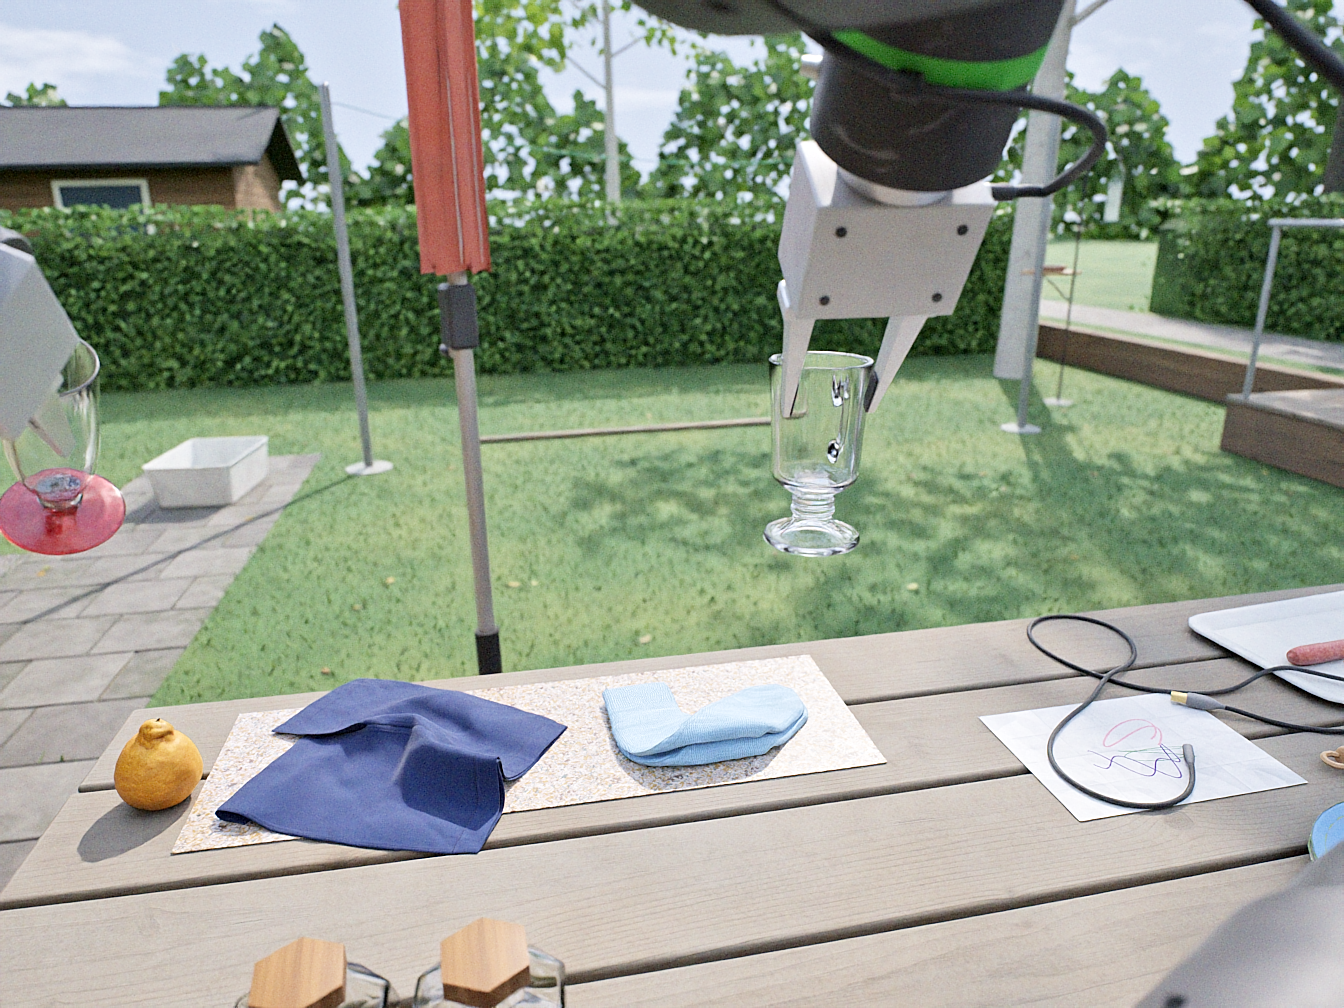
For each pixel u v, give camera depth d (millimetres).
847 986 580
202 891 669
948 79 368
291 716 906
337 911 650
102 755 844
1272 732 861
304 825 735
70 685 2444
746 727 818
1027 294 6680
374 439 5154
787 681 965
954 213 451
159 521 3808
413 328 7142
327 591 3055
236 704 933
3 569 3296
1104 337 7063
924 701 924
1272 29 260
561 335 7390
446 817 746
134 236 6595
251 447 4439
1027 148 6429
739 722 820
